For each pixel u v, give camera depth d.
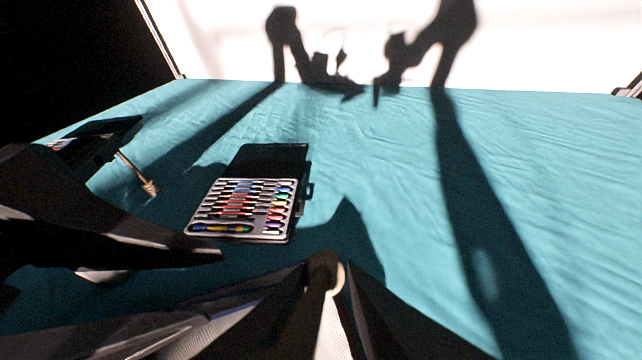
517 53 0.521
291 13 0.594
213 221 0.279
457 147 0.398
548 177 0.327
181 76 0.827
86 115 2.666
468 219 0.279
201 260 0.088
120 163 0.425
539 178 0.326
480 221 0.276
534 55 0.515
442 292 0.216
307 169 0.376
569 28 0.468
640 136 0.390
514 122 0.452
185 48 0.759
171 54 0.790
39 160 0.076
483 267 0.232
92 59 2.464
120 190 0.364
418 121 0.479
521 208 0.287
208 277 0.242
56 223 0.072
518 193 0.307
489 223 0.273
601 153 0.361
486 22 0.498
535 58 0.518
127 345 0.060
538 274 0.224
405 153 0.394
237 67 0.754
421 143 0.414
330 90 0.653
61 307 0.228
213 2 0.629
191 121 0.549
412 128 0.458
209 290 0.224
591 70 0.505
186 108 0.615
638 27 0.440
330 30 0.596
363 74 0.653
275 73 0.730
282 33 0.636
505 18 0.485
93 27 2.319
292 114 0.544
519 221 0.272
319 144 0.433
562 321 0.193
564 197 0.297
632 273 0.219
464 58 0.557
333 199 0.319
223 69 0.775
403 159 0.381
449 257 0.243
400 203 0.306
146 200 0.342
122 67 2.700
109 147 0.121
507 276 0.224
